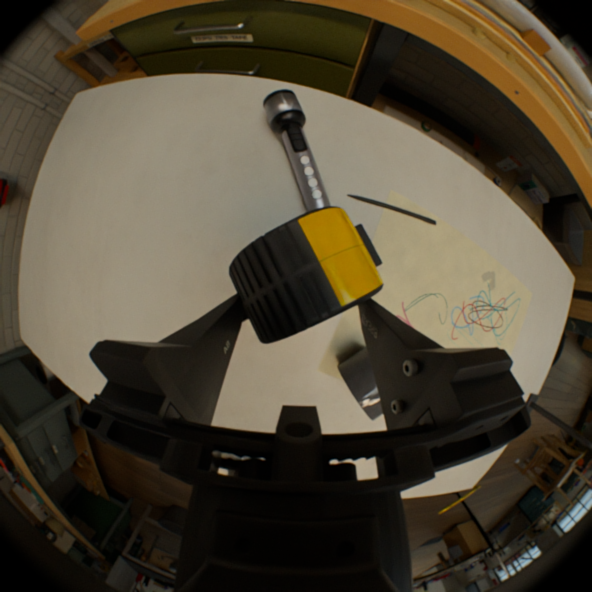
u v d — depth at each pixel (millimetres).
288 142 244
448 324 310
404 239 293
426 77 554
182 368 69
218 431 59
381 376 95
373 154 275
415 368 66
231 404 329
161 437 56
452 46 103
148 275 300
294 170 260
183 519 1160
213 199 286
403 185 282
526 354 322
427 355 61
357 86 799
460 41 89
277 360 317
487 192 278
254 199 286
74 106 238
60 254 293
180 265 298
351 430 336
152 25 137
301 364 318
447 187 280
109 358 50
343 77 269
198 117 265
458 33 79
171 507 1248
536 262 293
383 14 101
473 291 303
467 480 380
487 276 299
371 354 106
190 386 74
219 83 255
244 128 270
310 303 96
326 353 315
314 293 95
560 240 651
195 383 77
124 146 268
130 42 164
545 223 775
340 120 268
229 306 106
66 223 285
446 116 676
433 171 277
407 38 146
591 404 1131
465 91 507
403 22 102
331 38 184
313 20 153
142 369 51
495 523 1742
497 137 635
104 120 255
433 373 58
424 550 1620
